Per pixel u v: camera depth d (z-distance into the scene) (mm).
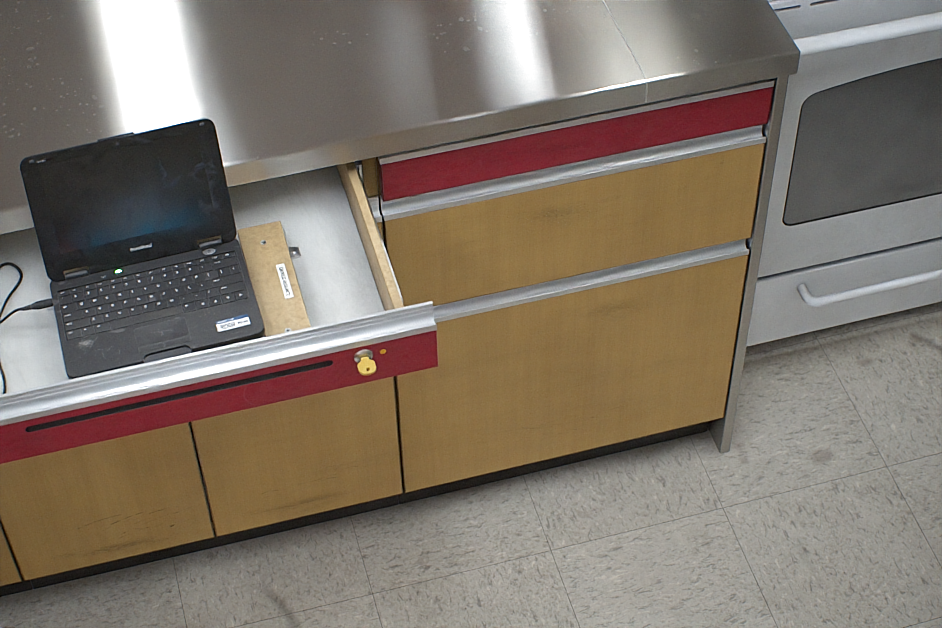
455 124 2202
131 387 1995
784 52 2275
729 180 2458
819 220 2855
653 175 2407
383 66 2267
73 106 2224
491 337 2567
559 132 2295
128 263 2144
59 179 2080
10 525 2577
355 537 2863
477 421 2707
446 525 2877
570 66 2261
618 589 2787
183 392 2023
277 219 2268
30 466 2491
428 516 2889
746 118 2374
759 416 3022
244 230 2211
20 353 2117
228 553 2844
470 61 2271
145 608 2774
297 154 2164
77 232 2111
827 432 2996
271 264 2170
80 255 2124
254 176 2171
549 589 2789
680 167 2410
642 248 2514
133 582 2808
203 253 2158
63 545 2648
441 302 2478
